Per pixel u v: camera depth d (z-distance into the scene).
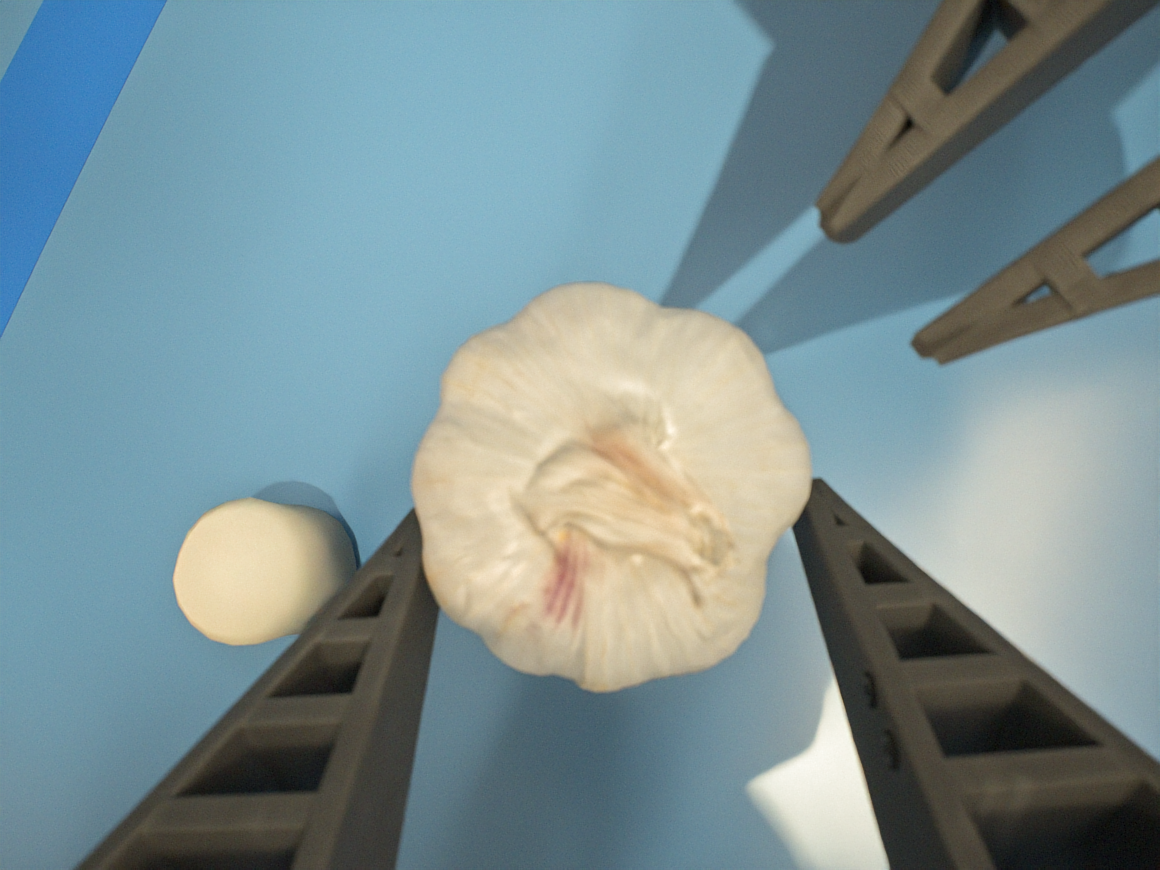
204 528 0.154
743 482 0.084
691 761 0.168
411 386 0.188
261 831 0.068
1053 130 0.182
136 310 0.199
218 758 0.076
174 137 0.206
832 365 0.179
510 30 0.201
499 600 0.084
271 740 0.080
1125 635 0.163
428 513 0.090
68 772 0.181
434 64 0.202
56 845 0.179
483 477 0.081
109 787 0.180
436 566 0.091
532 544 0.080
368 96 0.202
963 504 0.171
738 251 0.185
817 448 0.176
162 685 0.182
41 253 0.205
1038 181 0.181
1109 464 0.169
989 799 0.065
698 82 0.193
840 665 0.090
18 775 0.182
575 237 0.190
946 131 0.070
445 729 0.174
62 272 0.203
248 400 0.192
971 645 0.081
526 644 0.089
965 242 0.180
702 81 0.193
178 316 0.197
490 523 0.082
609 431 0.075
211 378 0.194
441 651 0.177
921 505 0.172
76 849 0.178
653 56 0.196
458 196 0.195
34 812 0.180
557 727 0.172
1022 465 0.171
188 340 0.196
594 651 0.084
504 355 0.087
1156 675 0.161
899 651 0.089
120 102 0.210
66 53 0.214
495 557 0.083
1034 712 0.074
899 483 0.173
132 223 0.203
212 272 0.198
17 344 0.201
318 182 0.199
